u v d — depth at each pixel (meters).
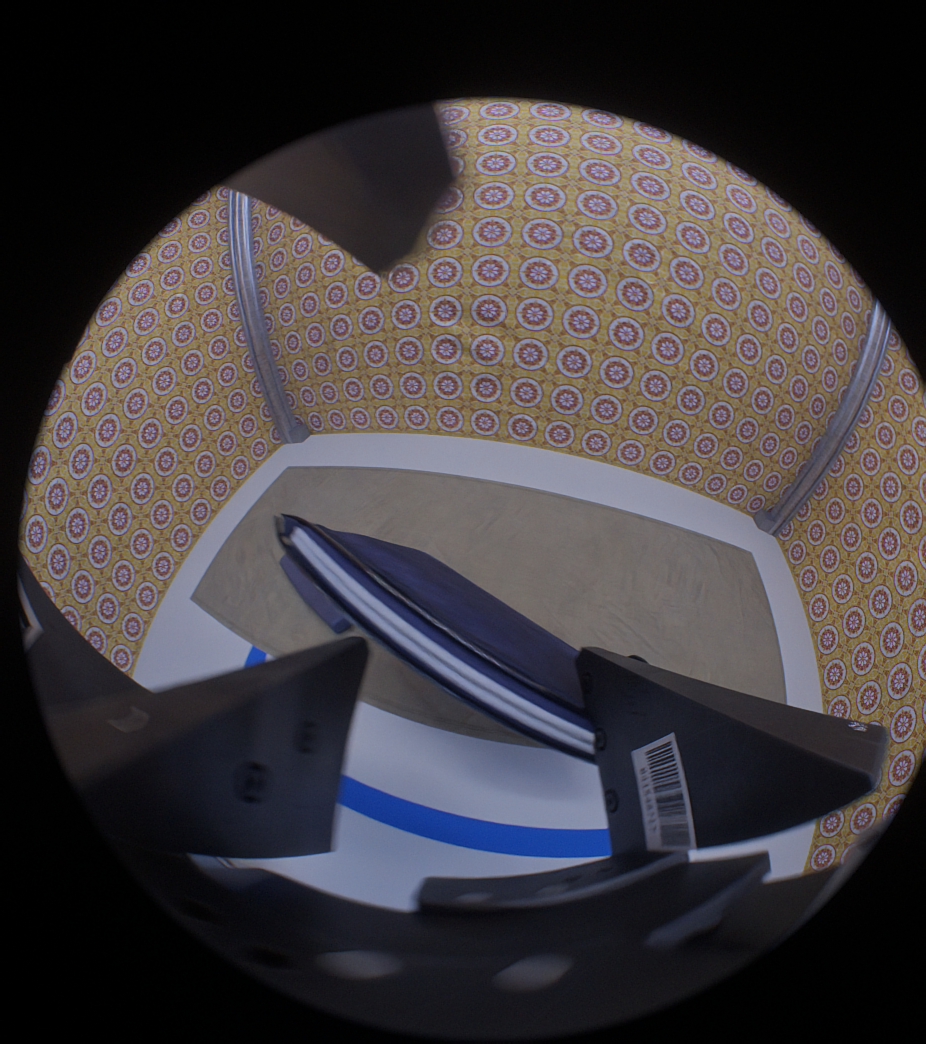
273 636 0.249
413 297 0.266
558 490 0.404
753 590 0.310
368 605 0.079
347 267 0.204
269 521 0.354
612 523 0.368
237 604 0.266
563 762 0.200
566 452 0.467
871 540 0.117
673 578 0.317
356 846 0.138
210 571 0.293
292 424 0.486
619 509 0.387
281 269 0.168
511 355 0.338
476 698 0.074
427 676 0.075
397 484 0.400
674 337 0.234
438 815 0.168
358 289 0.245
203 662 0.212
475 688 0.073
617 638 0.269
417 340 0.333
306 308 0.259
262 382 0.359
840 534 0.197
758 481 0.355
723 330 0.184
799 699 0.196
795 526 0.329
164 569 0.252
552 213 0.123
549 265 0.201
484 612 0.121
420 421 0.472
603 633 0.273
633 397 0.342
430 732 0.213
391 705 0.224
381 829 0.153
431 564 0.159
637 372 0.305
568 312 0.259
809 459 0.246
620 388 0.337
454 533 0.344
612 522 0.369
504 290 0.247
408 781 0.185
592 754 0.074
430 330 0.316
